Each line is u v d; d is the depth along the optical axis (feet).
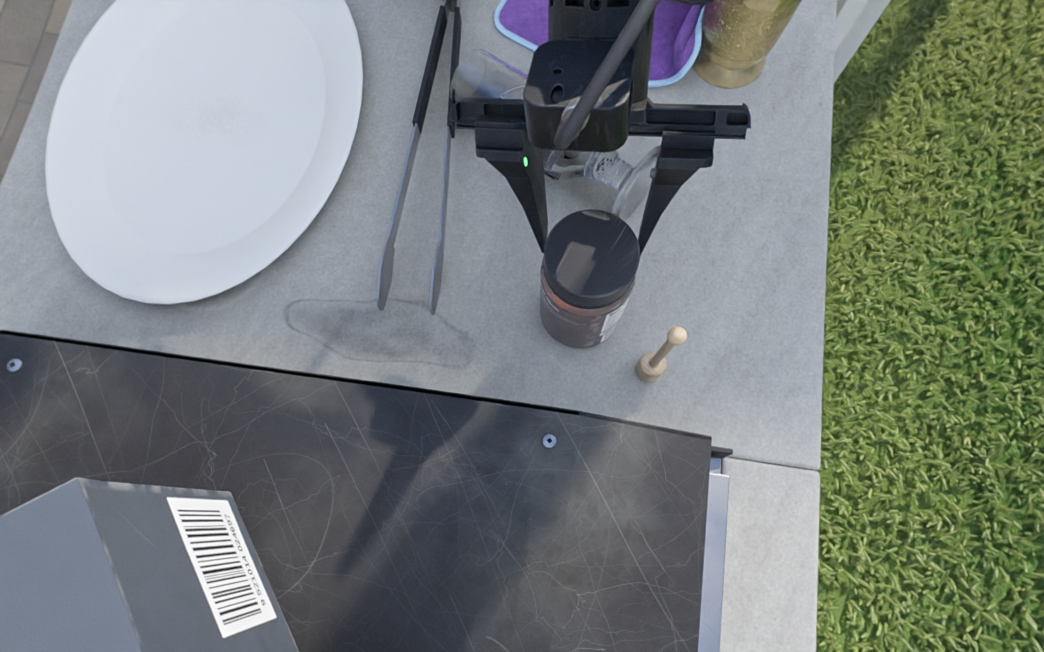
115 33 1.928
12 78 5.410
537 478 1.193
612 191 1.838
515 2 1.988
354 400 1.235
